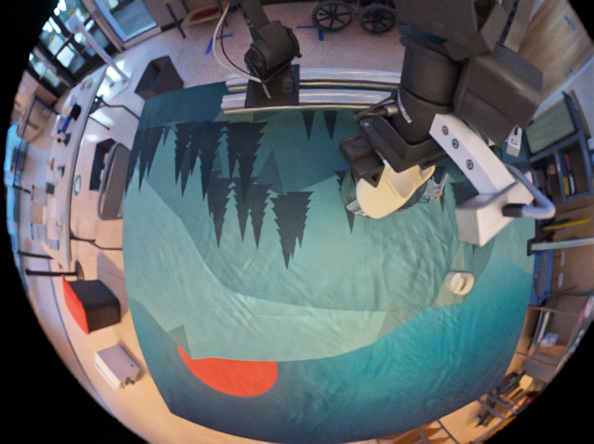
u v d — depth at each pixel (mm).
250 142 540
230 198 506
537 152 1251
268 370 401
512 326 397
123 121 1577
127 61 1814
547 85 1150
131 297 426
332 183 517
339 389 385
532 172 1282
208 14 1660
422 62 133
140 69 1746
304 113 559
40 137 1642
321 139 542
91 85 840
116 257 1268
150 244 472
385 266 473
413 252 479
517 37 182
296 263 474
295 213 500
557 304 818
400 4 100
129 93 1663
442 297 449
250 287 458
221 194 508
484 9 90
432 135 174
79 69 1681
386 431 311
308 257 478
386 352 415
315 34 1780
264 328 433
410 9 98
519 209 89
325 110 562
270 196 509
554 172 1154
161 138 544
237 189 512
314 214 500
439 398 345
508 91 84
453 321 428
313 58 1698
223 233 487
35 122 1283
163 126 554
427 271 467
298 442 302
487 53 86
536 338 767
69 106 750
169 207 498
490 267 462
